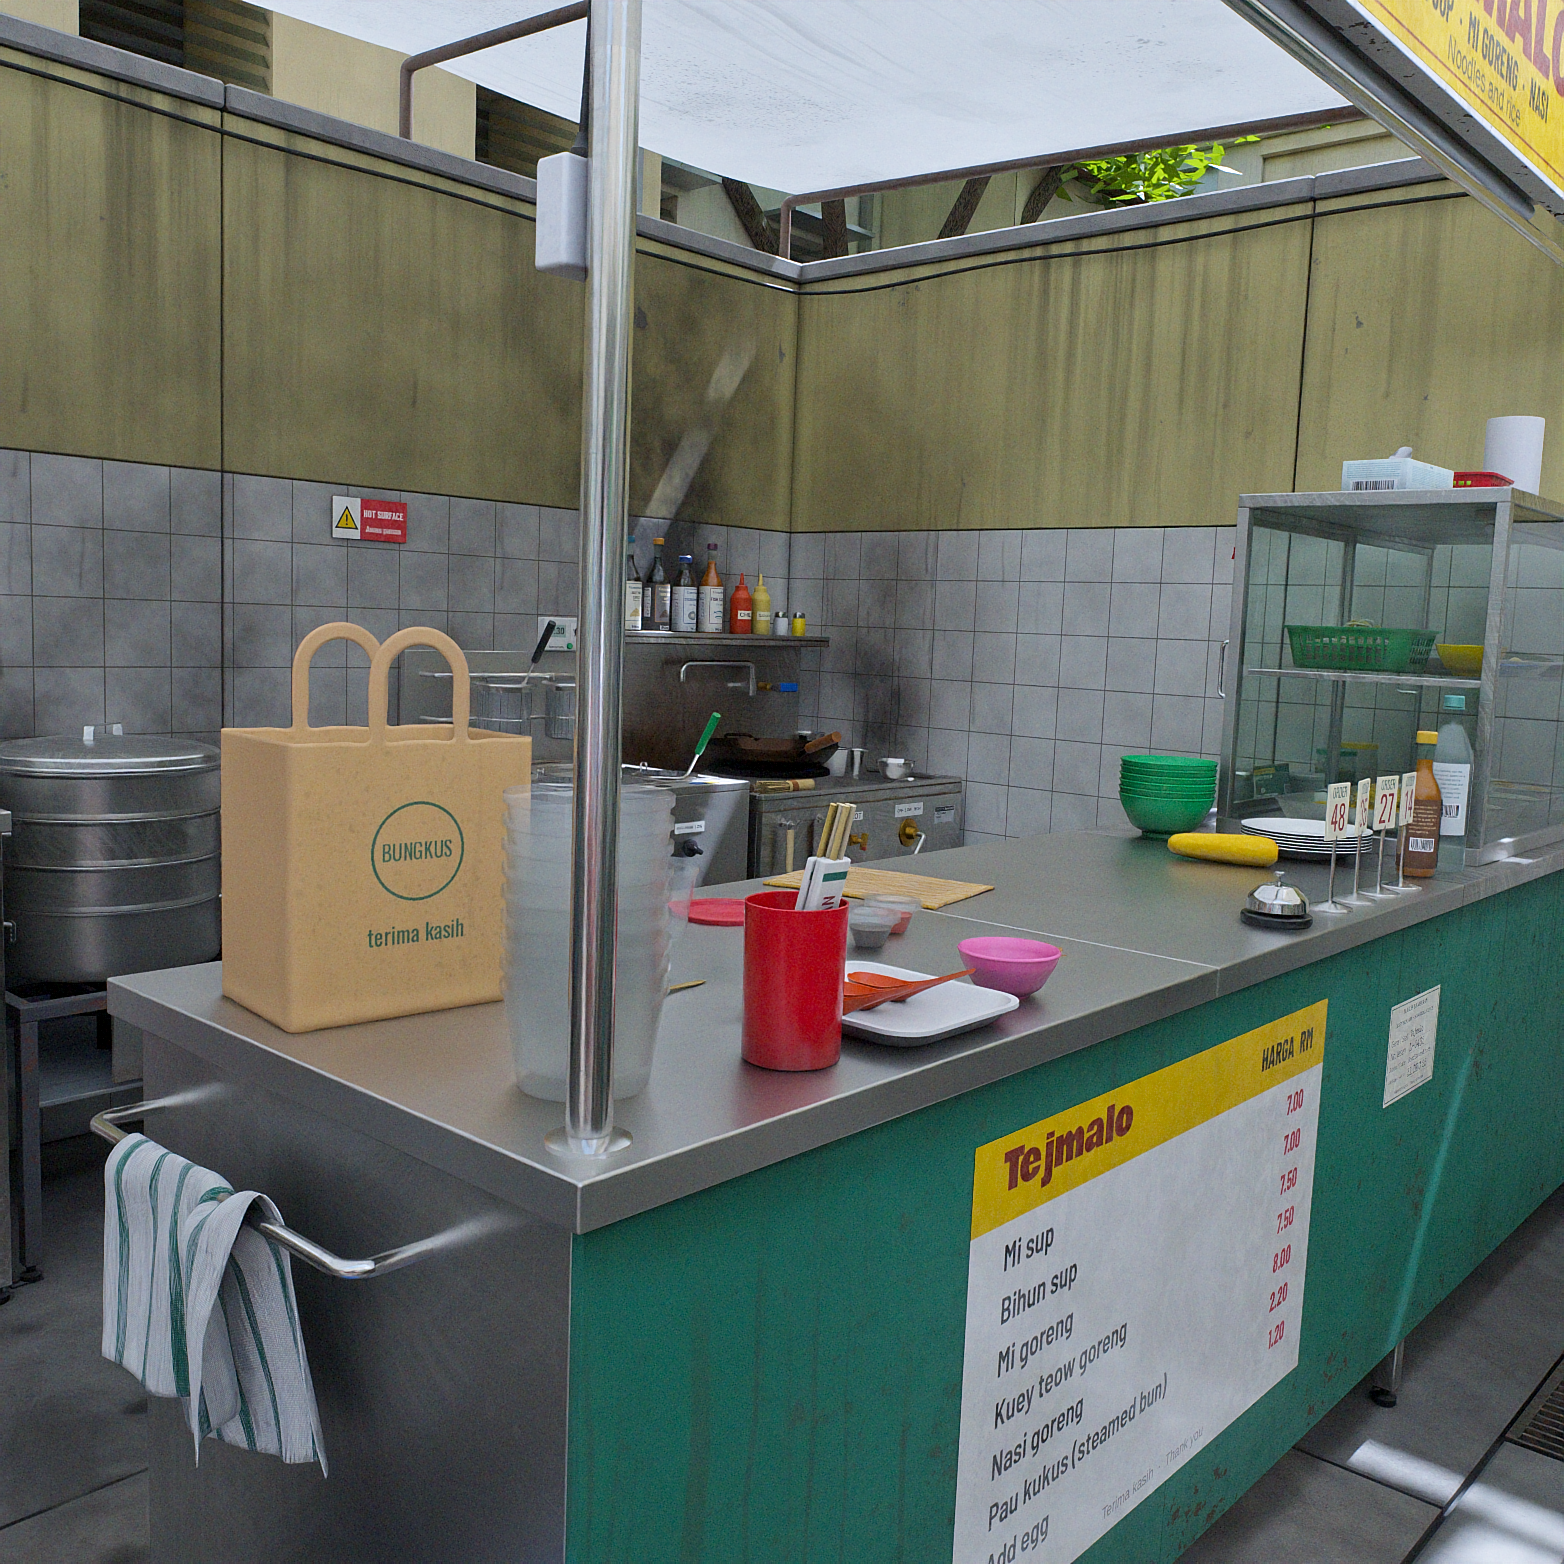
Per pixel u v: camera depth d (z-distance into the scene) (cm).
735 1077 113.5
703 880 360.1
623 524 92.8
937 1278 125.9
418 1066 113.1
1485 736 236.1
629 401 92.2
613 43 88.8
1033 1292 138.5
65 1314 244.6
